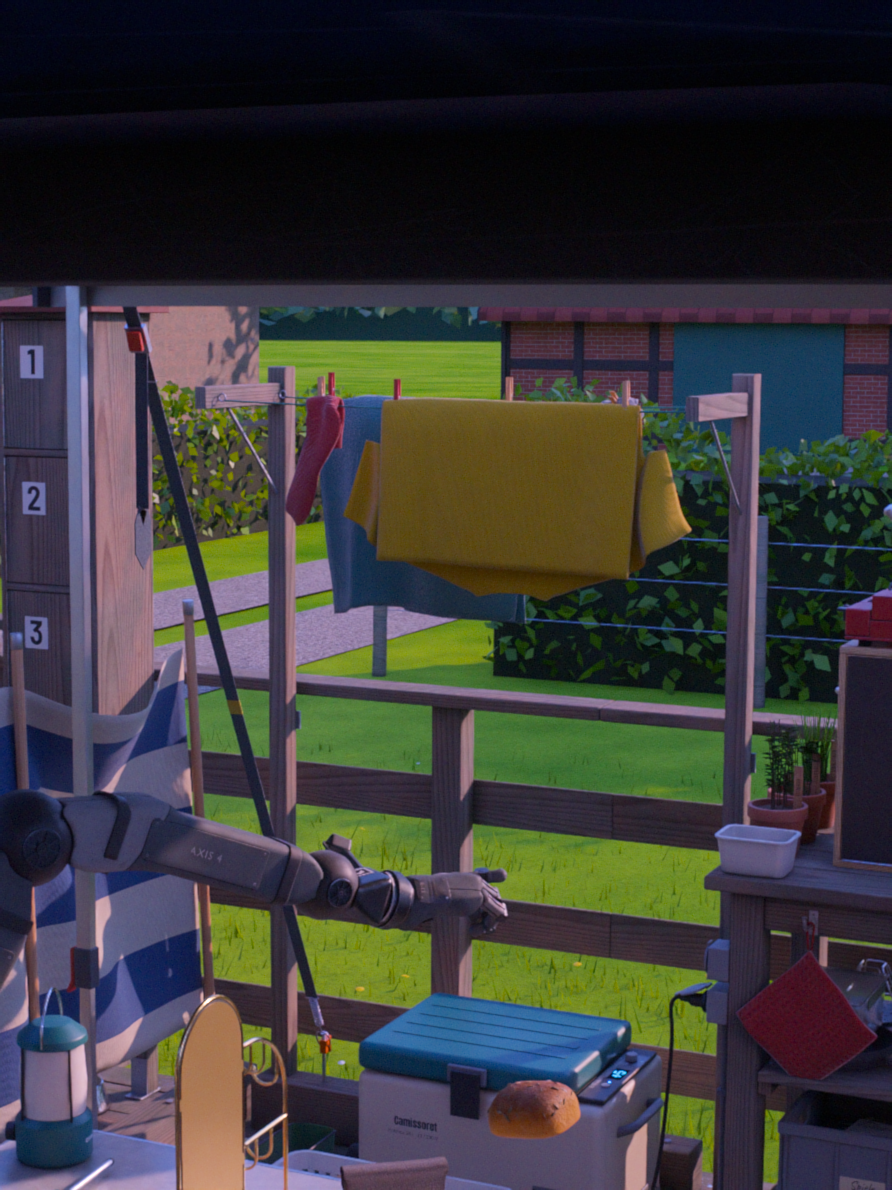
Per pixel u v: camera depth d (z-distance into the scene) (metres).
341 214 0.213
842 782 3.765
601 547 3.916
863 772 3.743
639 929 4.463
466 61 0.194
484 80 0.195
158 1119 4.421
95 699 4.598
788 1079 3.709
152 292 3.377
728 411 3.948
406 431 4.063
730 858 3.717
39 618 4.637
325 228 0.215
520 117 0.190
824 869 3.766
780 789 3.872
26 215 0.229
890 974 4.243
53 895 4.135
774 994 3.705
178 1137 2.111
